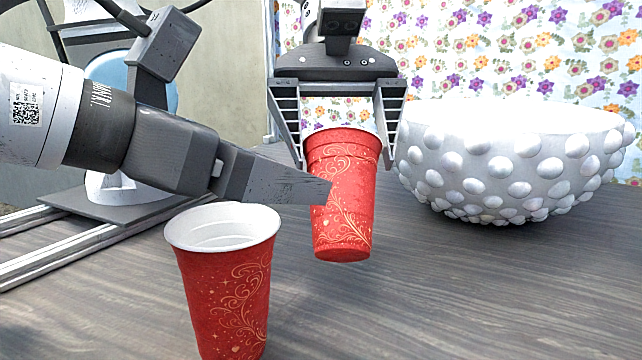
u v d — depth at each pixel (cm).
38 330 35.6
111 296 40.0
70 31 40.2
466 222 56.1
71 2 40.3
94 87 24.6
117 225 50.2
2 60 21.4
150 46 25.0
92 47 40.3
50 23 42.0
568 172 44.6
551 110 63.2
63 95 22.6
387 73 43.2
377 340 33.9
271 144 99.7
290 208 60.9
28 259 42.9
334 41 42.1
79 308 38.3
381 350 32.8
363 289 40.8
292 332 34.8
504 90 76.7
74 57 41.4
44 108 22.0
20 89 21.4
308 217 57.7
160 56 25.5
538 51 71.5
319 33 41.0
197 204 61.4
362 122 91.6
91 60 40.9
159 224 55.7
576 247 49.4
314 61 42.3
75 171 259.2
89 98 23.9
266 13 93.2
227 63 182.6
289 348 33.0
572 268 44.8
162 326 35.7
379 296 39.7
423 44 81.5
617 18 66.1
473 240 51.0
